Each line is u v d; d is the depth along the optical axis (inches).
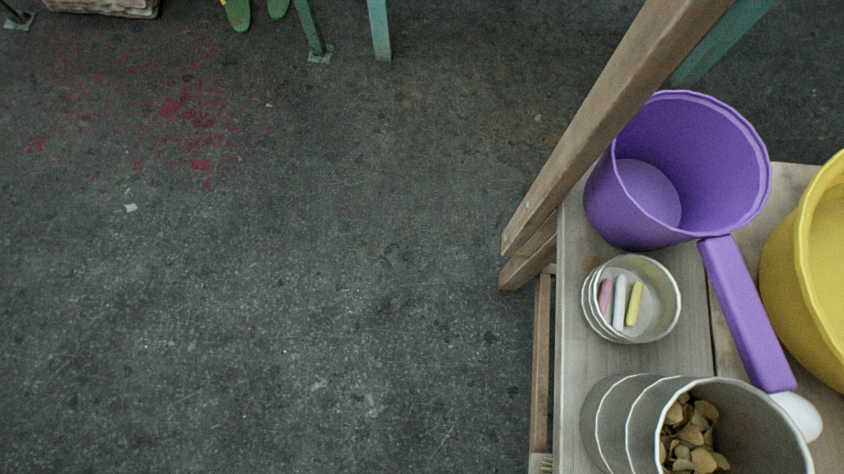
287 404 35.16
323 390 35.56
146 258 38.50
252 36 46.01
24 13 45.32
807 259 13.60
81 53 44.80
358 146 42.36
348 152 42.14
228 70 44.65
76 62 44.46
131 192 40.35
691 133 15.85
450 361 36.51
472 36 46.69
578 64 45.95
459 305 37.96
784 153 43.31
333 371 36.03
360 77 44.77
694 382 10.61
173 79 44.17
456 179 41.56
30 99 43.02
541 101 44.43
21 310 36.88
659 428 10.27
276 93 43.96
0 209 39.53
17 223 39.17
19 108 42.68
